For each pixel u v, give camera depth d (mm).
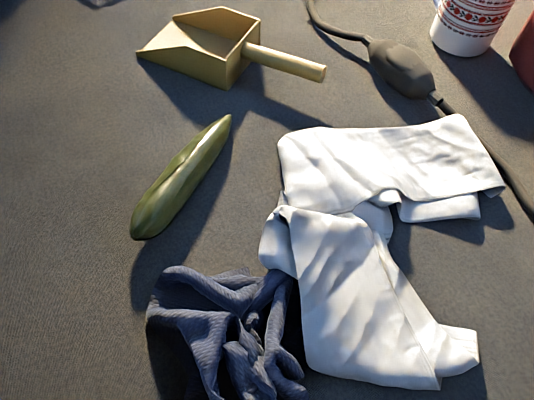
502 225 423
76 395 328
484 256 404
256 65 536
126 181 436
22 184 429
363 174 413
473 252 406
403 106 506
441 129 465
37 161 445
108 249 394
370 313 354
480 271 395
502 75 542
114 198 424
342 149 439
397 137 472
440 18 539
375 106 505
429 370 328
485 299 381
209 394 300
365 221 402
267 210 423
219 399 301
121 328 356
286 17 591
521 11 617
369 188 402
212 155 426
